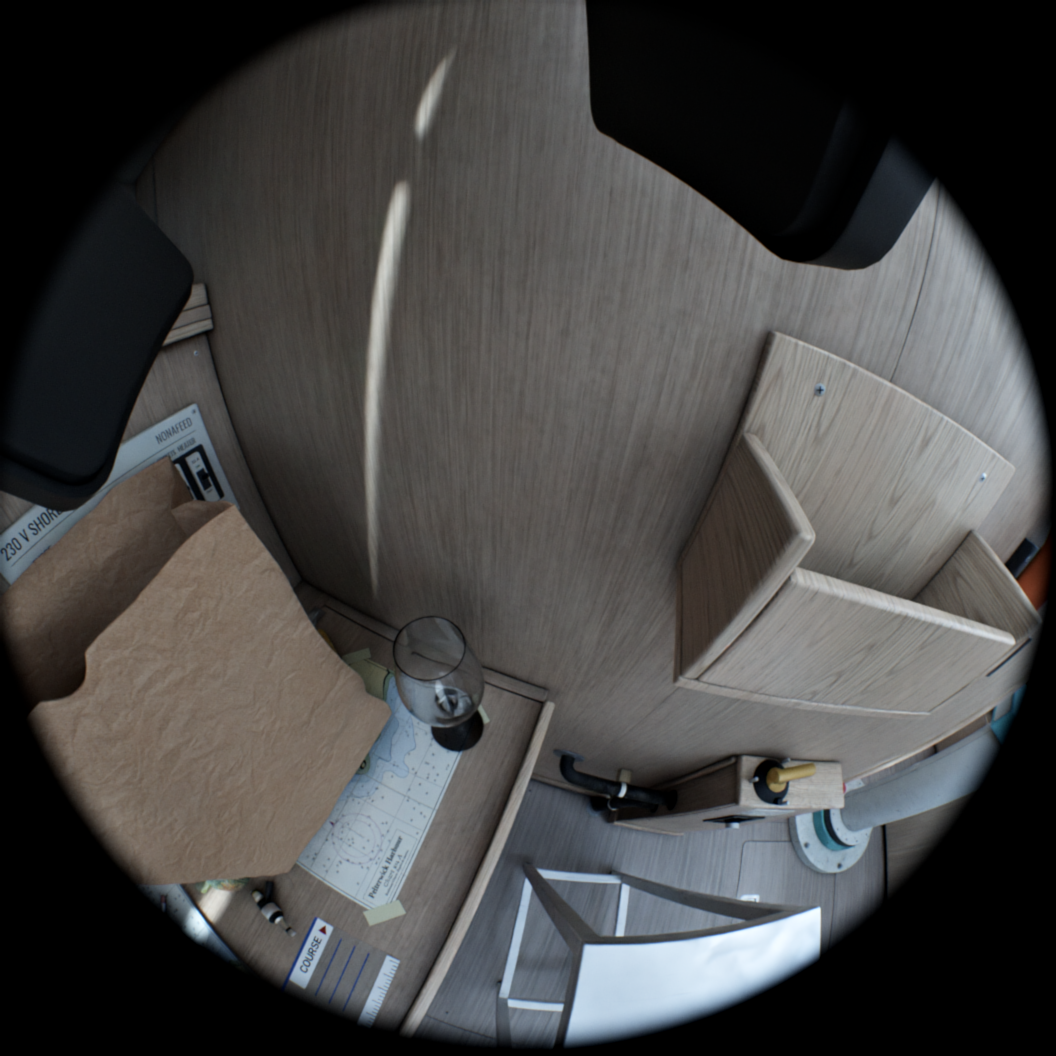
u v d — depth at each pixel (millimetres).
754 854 617
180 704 109
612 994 102
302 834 209
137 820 61
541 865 685
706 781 452
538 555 274
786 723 308
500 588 320
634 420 182
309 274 187
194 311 217
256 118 101
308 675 213
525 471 230
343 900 178
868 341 101
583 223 127
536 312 164
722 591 133
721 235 108
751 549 115
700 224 108
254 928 114
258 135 112
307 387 255
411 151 119
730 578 128
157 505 177
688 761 467
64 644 94
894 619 82
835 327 107
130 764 69
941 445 96
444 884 216
